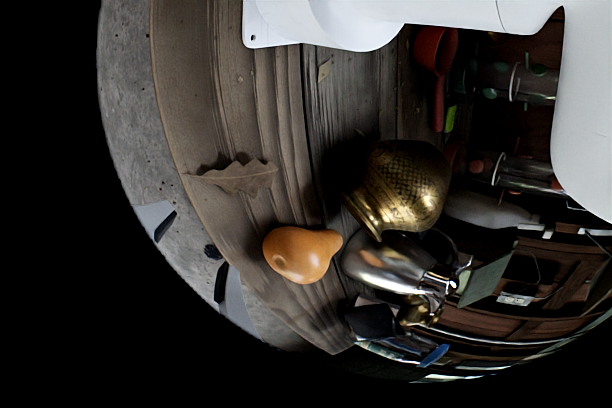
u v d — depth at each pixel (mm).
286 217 235
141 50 520
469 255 489
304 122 256
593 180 110
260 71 209
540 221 492
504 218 513
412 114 426
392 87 375
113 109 348
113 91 361
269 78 217
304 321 227
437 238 547
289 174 241
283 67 229
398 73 383
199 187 151
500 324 802
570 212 602
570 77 126
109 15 312
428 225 260
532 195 698
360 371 754
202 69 160
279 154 230
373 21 199
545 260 684
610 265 430
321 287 273
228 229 169
